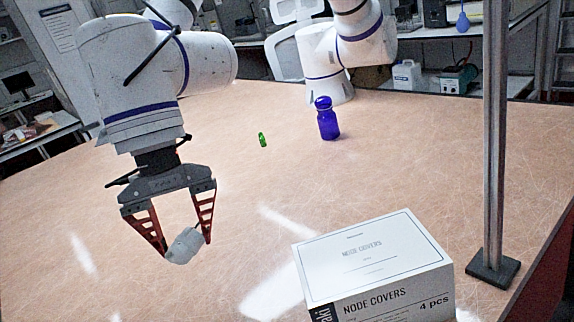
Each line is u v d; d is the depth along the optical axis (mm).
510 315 1347
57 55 2568
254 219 843
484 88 423
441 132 975
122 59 434
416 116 1099
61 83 2618
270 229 795
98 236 957
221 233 828
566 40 2378
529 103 991
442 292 482
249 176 1036
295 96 1573
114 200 1124
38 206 1236
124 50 434
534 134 855
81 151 1671
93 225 1017
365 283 466
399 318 490
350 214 769
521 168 758
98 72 436
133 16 446
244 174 1054
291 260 693
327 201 832
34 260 933
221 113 1631
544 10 2329
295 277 652
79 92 2704
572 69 2430
